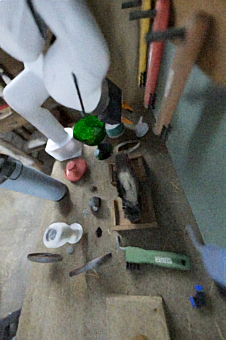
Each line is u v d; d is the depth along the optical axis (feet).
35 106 1.108
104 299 0.857
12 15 0.410
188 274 0.777
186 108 0.681
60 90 0.570
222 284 0.366
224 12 0.294
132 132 1.534
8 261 4.471
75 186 1.430
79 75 0.521
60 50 0.474
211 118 0.494
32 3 0.371
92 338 0.785
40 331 0.893
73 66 0.493
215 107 0.459
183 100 0.205
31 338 0.891
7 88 0.969
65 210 1.318
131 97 1.868
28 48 0.512
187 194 0.946
